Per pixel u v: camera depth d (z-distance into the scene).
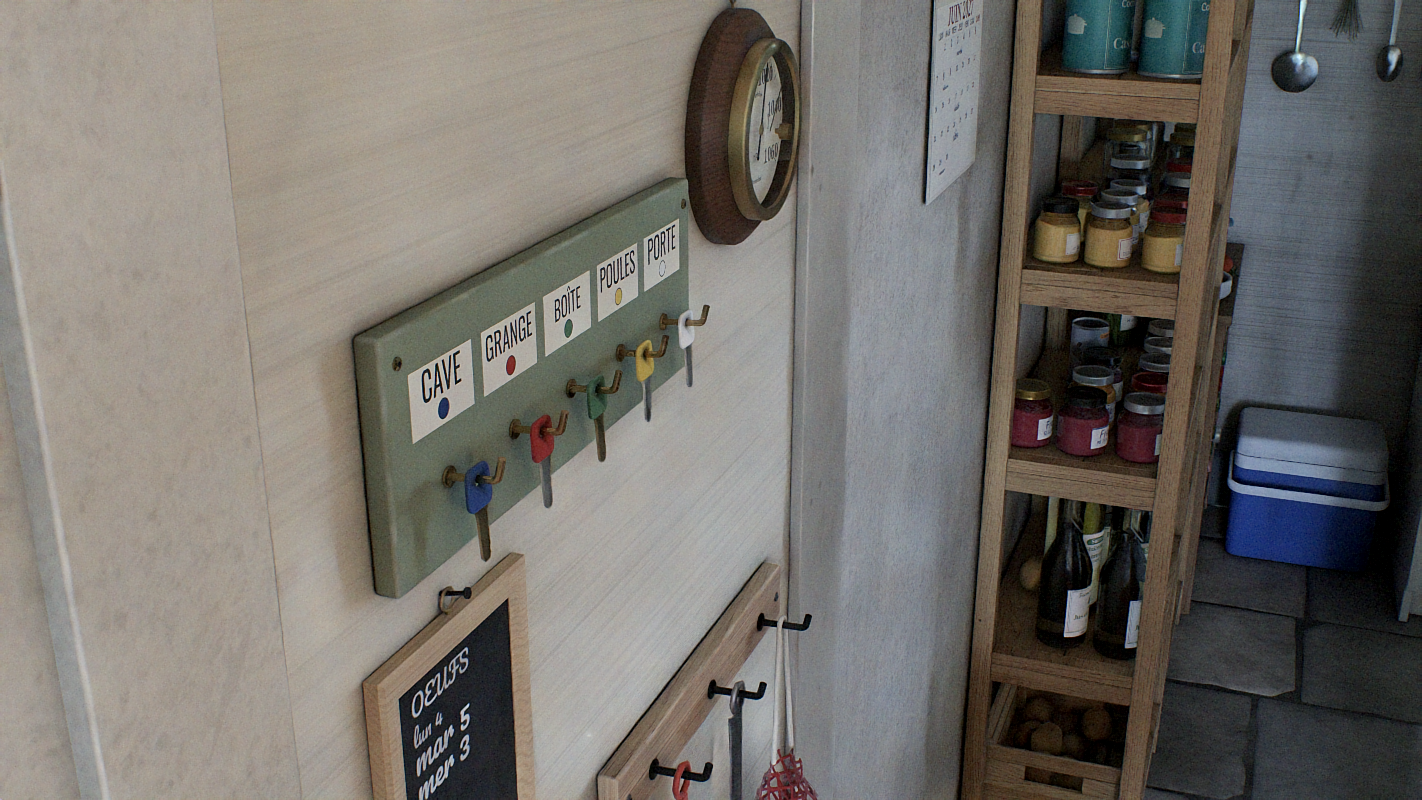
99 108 0.311
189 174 0.340
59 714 0.333
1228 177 2.869
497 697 0.827
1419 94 3.684
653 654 1.071
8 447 0.309
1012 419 2.341
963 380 2.108
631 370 0.925
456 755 0.790
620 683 1.018
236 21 0.560
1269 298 3.982
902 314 1.689
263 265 0.595
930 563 2.049
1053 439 2.418
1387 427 3.978
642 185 0.945
